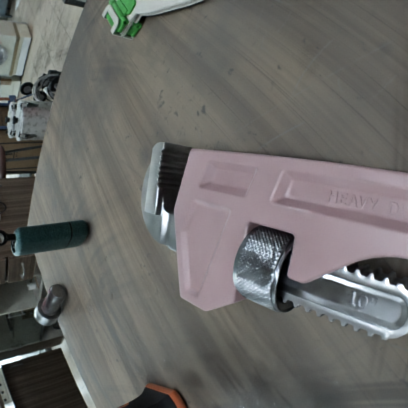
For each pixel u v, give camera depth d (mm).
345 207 88
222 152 118
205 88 149
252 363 143
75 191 278
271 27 118
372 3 87
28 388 2573
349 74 98
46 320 334
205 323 164
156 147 148
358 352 104
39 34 3243
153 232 154
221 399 161
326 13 100
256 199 107
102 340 272
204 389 171
